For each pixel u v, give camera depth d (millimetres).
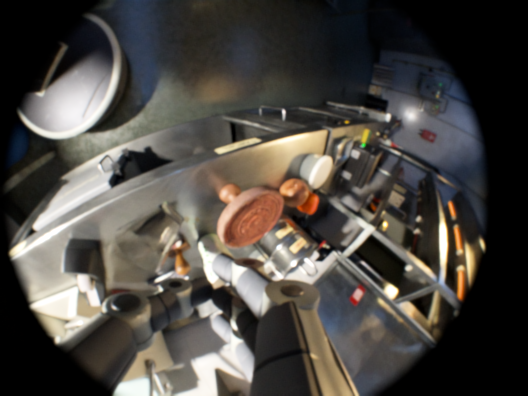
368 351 220
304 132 312
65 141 415
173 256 262
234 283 76
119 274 217
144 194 180
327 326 351
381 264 1591
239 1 444
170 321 61
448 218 463
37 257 78
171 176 192
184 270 222
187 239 281
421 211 482
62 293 120
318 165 316
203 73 711
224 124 806
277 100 1127
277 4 525
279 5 535
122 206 166
